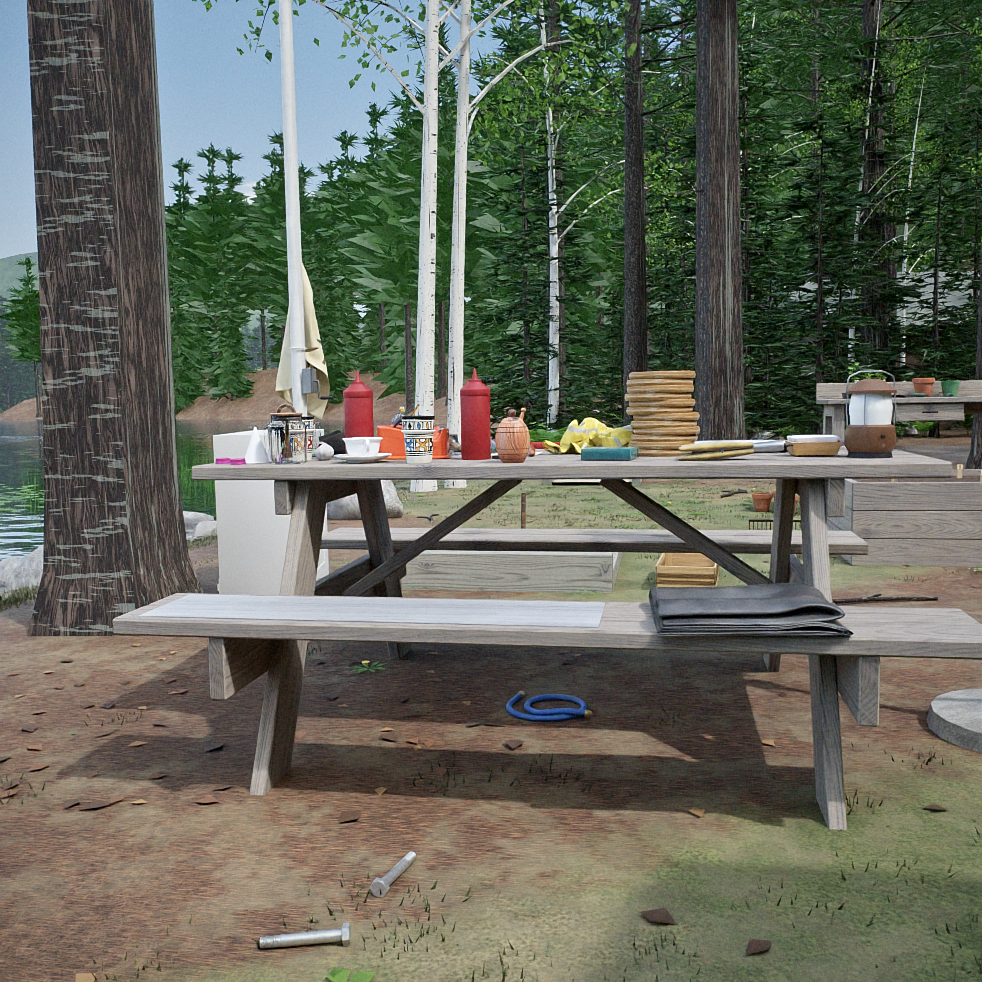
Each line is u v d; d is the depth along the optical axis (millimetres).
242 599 2281
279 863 1868
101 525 3789
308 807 2125
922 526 4923
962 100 33326
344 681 3081
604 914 1662
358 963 1530
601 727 2608
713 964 1510
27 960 1555
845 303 14645
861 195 19659
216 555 5715
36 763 2417
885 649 1825
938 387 7272
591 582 4407
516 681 3048
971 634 1839
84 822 2068
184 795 2202
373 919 1659
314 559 2510
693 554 4819
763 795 2145
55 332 3742
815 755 2137
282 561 4190
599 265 44499
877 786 2183
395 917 1665
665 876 1790
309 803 2146
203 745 2524
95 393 3754
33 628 3772
